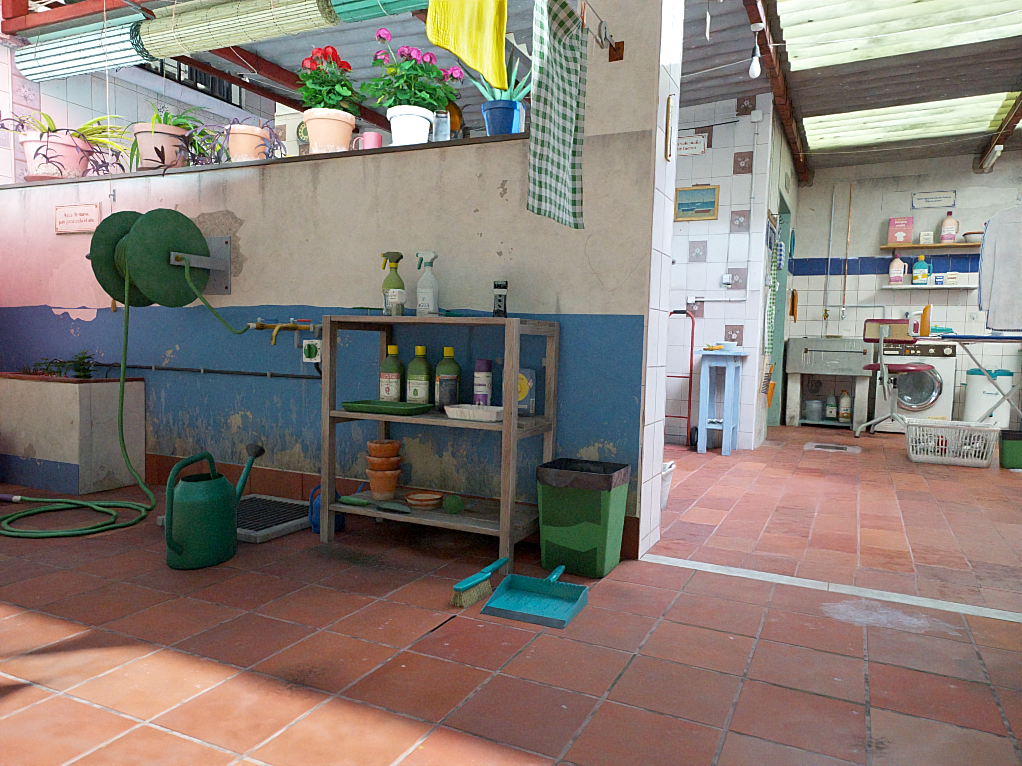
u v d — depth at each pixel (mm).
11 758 1274
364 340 2967
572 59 2102
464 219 2740
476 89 5138
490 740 1358
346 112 3112
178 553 2252
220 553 2342
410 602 2047
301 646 1742
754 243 5253
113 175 3533
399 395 2762
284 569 2307
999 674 1714
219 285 3280
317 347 2870
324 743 1333
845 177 7246
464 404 2540
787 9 3943
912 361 6543
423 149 2802
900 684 1642
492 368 2721
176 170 3352
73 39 3805
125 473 3466
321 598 2061
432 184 2792
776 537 2872
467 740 1354
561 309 2590
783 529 3003
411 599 2071
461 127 4951
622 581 2284
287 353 3146
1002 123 5722
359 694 1516
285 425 3171
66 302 3752
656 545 2702
